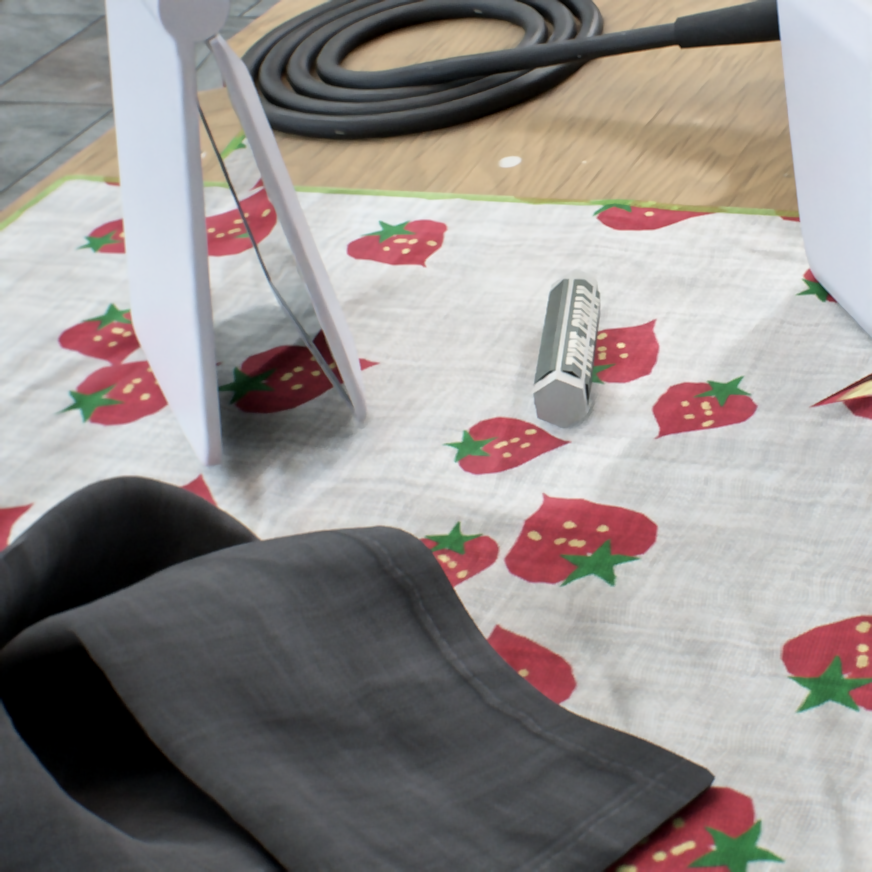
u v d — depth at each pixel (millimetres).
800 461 504
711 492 497
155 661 404
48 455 547
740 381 538
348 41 765
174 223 513
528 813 404
